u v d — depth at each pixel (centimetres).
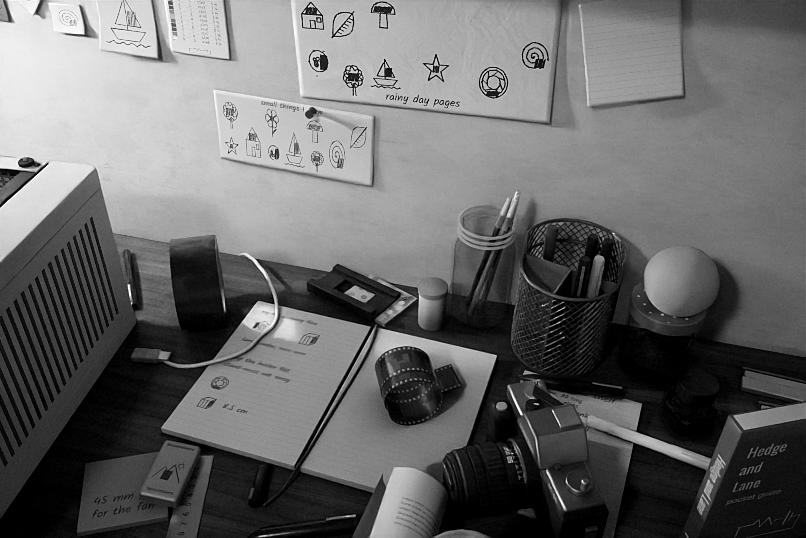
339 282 94.1
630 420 77.2
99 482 70.1
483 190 86.1
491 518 68.4
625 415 77.8
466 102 80.1
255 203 95.9
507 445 68.5
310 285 92.2
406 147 85.5
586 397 79.7
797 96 71.3
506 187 85.1
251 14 81.0
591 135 78.9
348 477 70.6
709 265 73.6
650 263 75.5
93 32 87.5
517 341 86.8
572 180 82.5
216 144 92.2
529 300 85.3
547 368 83.4
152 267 97.1
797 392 80.5
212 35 83.5
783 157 75.0
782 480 60.6
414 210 90.2
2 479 67.1
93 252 77.4
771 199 77.8
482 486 64.0
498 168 84.0
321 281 94.2
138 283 94.5
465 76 78.5
